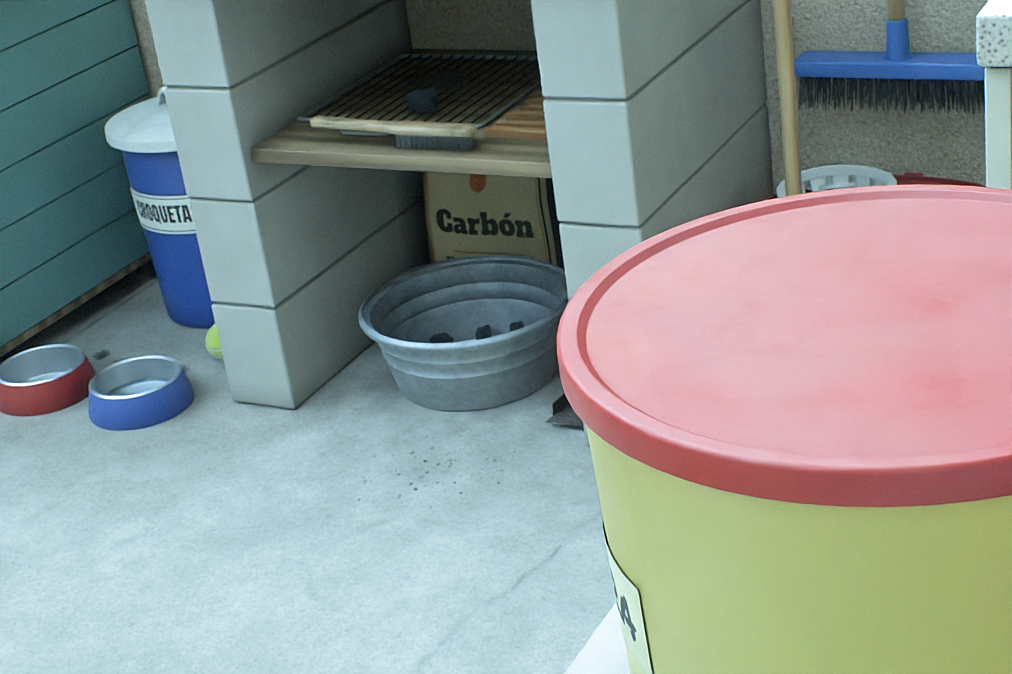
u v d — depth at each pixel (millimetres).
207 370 2896
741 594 376
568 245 2348
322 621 2177
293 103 2638
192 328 3063
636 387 391
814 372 386
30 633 2238
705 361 398
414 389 2652
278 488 2500
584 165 2279
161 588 2296
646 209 2299
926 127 2586
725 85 2514
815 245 450
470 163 2384
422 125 2429
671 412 378
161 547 2392
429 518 2370
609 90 2216
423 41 2921
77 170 3069
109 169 3146
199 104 2530
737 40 2541
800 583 366
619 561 417
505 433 2563
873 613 363
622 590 421
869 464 344
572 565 2219
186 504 2492
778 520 360
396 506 2411
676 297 432
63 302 3067
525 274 2804
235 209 2590
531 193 2812
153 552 2383
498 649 2075
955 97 2514
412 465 2511
